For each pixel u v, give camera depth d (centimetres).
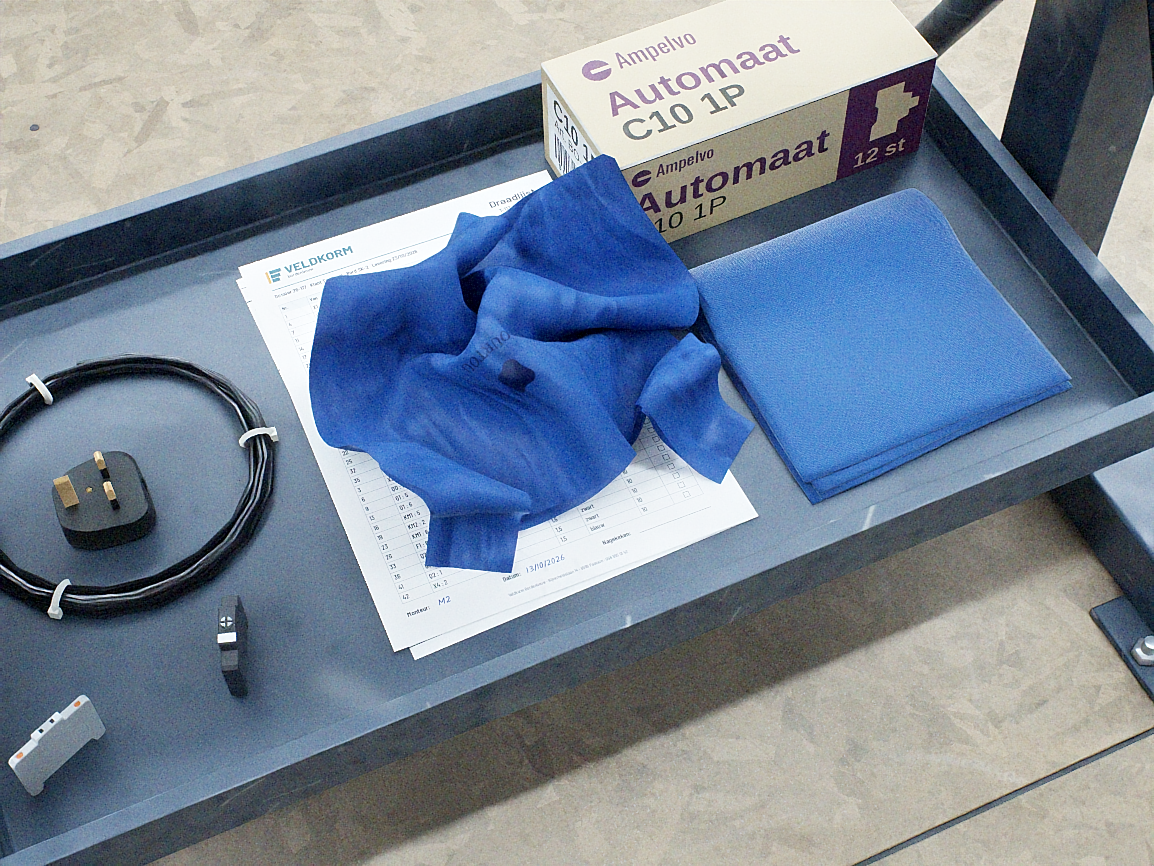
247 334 106.5
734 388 103.5
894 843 108.3
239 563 97.0
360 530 98.0
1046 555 120.2
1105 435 96.8
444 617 94.6
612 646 90.7
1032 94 105.9
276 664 93.3
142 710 91.9
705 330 105.4
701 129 104.3
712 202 109.0
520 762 111.9
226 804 85.9
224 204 109.5
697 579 91.2
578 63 107.8
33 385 103.2
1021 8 152.5
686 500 98.8
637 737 112.7
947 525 97.0
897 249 107.7
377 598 95.4
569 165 110.2
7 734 91.2
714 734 112.8
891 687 114.5
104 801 88.9
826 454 99.8
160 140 144.9
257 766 85.5
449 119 112.2
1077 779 110.5
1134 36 98.9
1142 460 116.4
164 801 84.5
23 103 147.7
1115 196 111.3
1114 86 101.9
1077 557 120.0
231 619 90.3
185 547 97.7
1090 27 97.9
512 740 112.8
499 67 149.3
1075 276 104.5
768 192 110.7
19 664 93.6
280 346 105.7
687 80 106.8
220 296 108.3
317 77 149.0
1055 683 114.5
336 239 110.7
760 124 105.2
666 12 153.0
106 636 94.5
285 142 144.5
